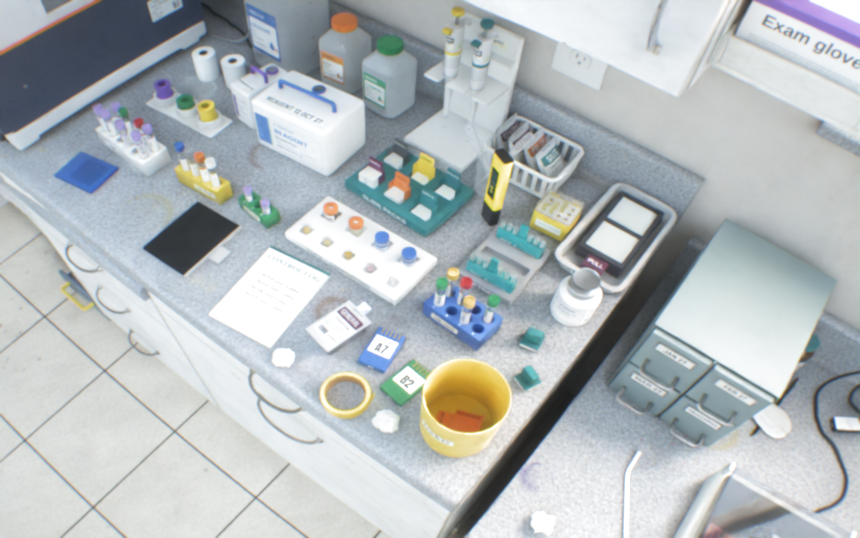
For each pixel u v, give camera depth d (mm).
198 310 923
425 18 1097
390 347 894
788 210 929
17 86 989
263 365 881
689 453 971
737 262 919
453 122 1145
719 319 863
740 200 973
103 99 1164
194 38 1242
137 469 1663
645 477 947
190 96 1122
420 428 836
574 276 878
